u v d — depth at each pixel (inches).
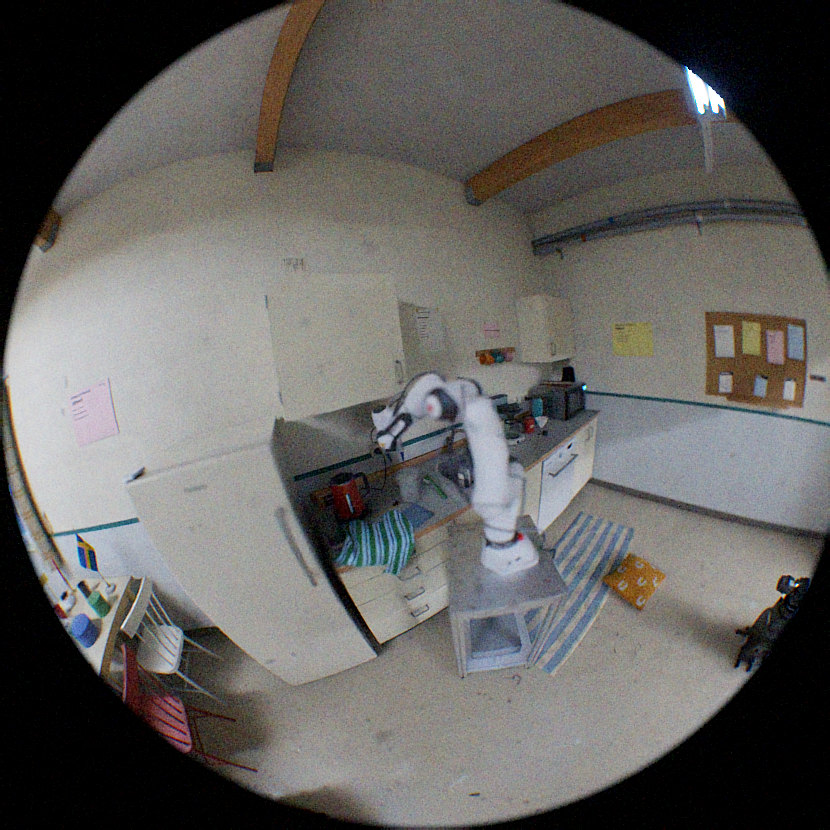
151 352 27.46
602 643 27.88
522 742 11.68
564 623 37.48
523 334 81.67
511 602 23.09
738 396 34.34
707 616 15.70
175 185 20.19
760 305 20.56
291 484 35.64
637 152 28.29
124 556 20.11
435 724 19.27
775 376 20.00
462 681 29.22
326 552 52.52
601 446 85.88
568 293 83.81
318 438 50.04
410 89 22.87
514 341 83.09
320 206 42.32
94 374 18.13
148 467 17.97
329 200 43.07
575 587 46.76
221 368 37.15
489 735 15.10
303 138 31.66
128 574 19.48
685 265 41.16
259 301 39.67
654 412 64.35
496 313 76.57
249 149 27.67
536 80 16.62
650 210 41.29
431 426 66.47
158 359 28.68
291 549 26.25
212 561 19.81
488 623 36.97
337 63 12.20
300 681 25.39
